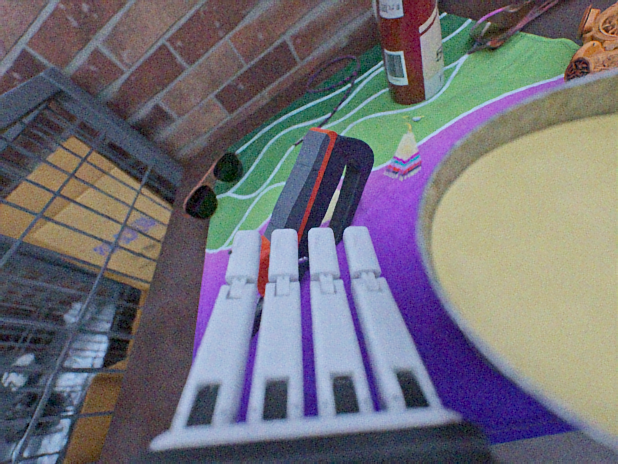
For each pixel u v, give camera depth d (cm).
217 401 6.5
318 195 18.6
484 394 13.3
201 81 52.7
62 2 40.0
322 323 8.3
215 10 44.4
